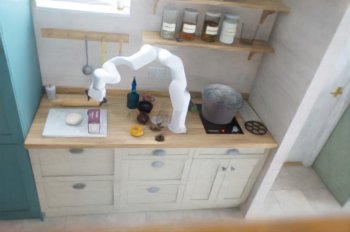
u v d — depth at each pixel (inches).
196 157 82.55
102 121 78.29
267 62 88.56
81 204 87.87
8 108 63.50
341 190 113.29
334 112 112.90
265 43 85.67
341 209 112.01
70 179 80.08
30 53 72.77
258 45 83.32
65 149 73.19
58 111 79.24
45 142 69.64
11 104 63.01
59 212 91.75
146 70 88.47
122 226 93.15
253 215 101.48
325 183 121.82
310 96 71.54
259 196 94.84
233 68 92.89
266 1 78.63
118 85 90.16
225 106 80.51
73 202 86.72
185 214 100.24
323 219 7.53
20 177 77.11
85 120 77.63
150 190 87.32
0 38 54.18
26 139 69.59
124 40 80.86
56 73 84.50
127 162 79.46
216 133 81.86
